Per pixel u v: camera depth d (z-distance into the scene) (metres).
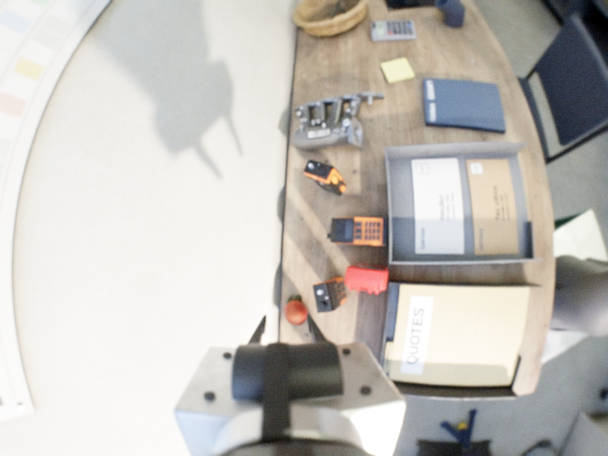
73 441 0.112
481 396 0.304
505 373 0.315
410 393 0.373
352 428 0.068
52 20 0.089
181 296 0.321
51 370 0.123
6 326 0.088
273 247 0.586
